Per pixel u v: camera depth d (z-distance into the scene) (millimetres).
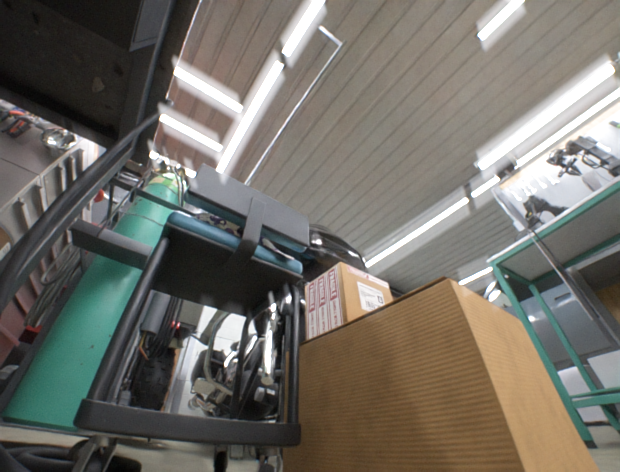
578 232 920
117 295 820
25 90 620
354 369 412
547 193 1719
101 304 765
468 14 2073
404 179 3634
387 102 2796
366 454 322
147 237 1014
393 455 292
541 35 2137
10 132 886
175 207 995
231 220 577
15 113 893
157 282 658
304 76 2601
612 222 869
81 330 687
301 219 703
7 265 256
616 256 1048
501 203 2065
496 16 2033
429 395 293
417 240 4704
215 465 502
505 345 334
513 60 2357
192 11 532
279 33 2294
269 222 612
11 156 883
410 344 347
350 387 402
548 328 2463
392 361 359
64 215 527
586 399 621
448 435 253
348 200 3961
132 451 811
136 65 578
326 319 617
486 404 237
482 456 217
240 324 3081
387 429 316
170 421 303
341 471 340
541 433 247
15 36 525
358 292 639
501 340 334
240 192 612
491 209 4058
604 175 1417
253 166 3489
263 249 604
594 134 1538
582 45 2141
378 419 334
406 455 279
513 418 226
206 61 2464
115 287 825
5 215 806
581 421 613
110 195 929
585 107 2635
